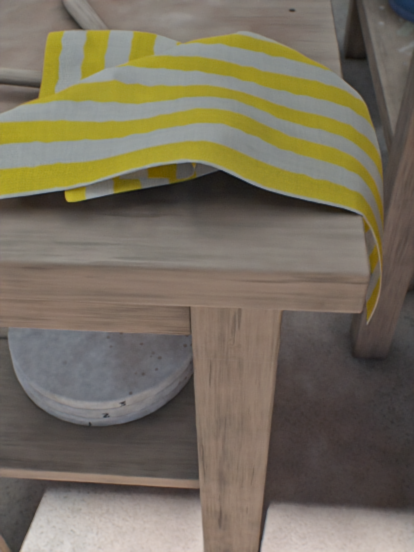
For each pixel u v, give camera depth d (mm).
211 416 491
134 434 741
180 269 320
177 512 935
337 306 331
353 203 343
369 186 369
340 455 990
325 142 370
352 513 928
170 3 519
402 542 898
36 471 716
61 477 722
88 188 338
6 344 834
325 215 342
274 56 410
